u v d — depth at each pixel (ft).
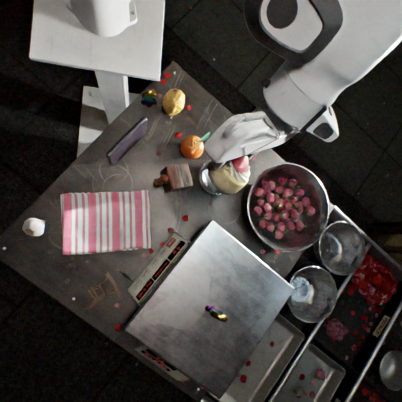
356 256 3.140
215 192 2.760
